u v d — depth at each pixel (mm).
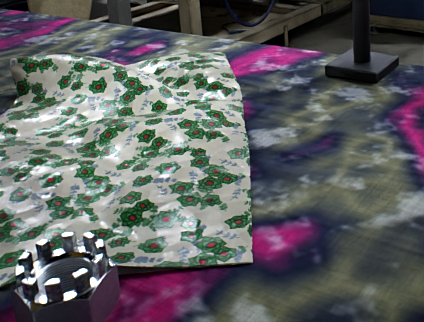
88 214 412
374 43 3621
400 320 310
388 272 345
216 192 431
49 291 299
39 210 421
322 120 545
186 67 660
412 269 347
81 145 516
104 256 320
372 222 392
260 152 492
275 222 398
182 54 716
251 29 3373
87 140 520
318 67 680
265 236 384
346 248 368
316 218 400
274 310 321
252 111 572
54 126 555
